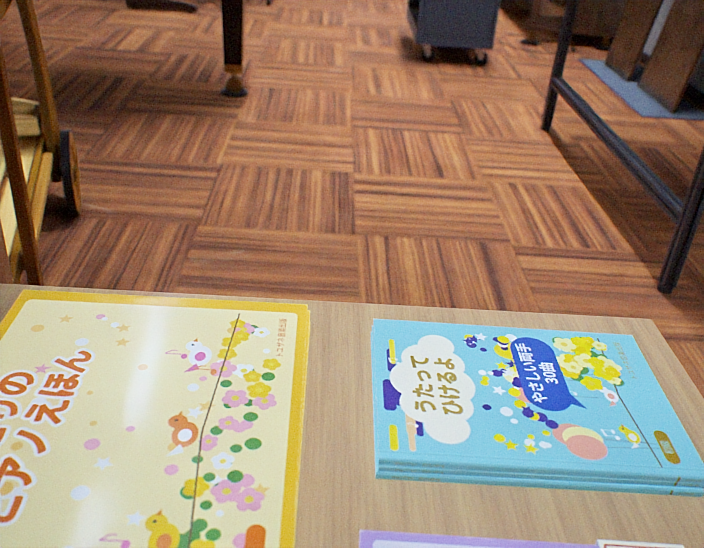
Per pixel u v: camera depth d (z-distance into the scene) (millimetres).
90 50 3465
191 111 2821
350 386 527
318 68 3491
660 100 3374
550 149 2753
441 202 2263
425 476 450
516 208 2266
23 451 423
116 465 420
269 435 450
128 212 2047
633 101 3383
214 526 388
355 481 449
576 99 2581
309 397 513
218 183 2261
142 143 2499
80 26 3854
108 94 2923
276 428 456
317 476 450
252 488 412
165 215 2048
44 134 1890
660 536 430
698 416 527
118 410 459
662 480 450
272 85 3196
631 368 541
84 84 3011
